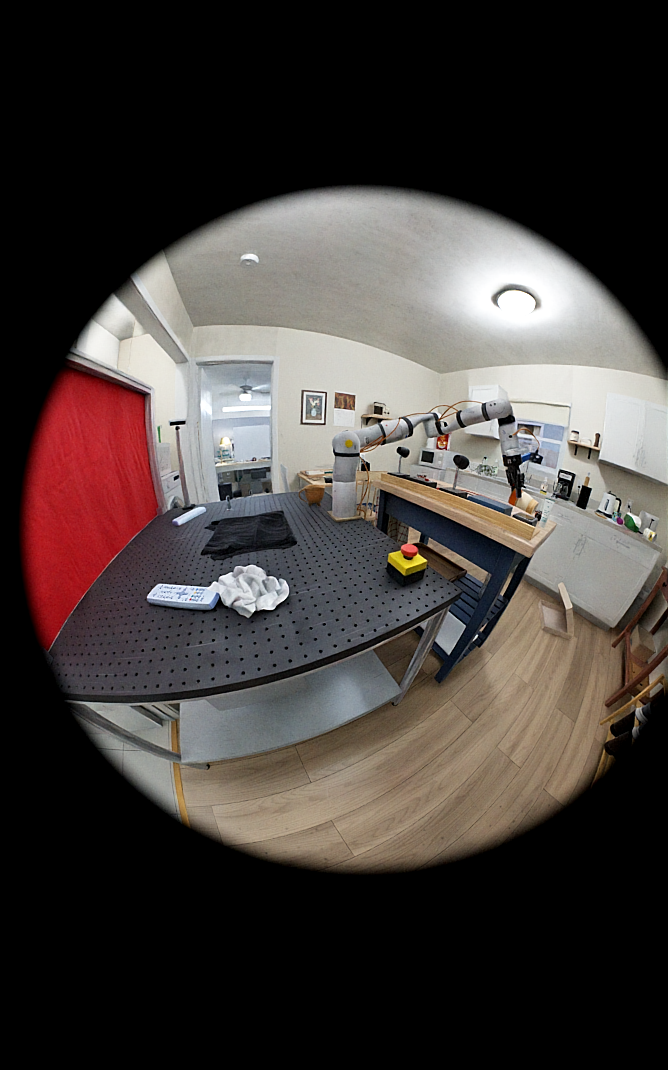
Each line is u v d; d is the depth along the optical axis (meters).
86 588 0.225
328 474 2.023
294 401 1.852
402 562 0.439
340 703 0.604
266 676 0.229
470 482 2.071
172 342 0.698
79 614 0.163
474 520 0.601
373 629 0.331
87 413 0.199
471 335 1.303
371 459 2.635
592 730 0.327
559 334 0.728
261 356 1.449
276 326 1.353
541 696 0.651
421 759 0.505
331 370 1.877
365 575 0.476
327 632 0.318
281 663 0.252
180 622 0.270
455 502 0.696
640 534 0.690
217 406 4.210
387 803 0.335
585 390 1.012
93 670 0.103
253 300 0.871
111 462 0.367
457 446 2.714
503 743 0.491
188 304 0.632
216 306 0.796
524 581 1.679
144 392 0.479
